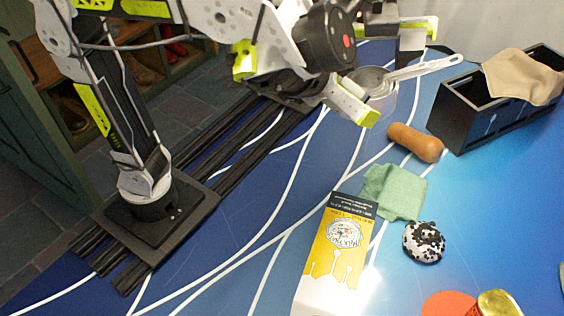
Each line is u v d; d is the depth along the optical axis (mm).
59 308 704
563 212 812
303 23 375
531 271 730
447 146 927
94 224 782
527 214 811
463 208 824
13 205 1917
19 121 1418
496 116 863
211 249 775
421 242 735
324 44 362
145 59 2481
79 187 1528
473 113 819
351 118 460
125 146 609
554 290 705
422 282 721
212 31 389
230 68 2601
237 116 1004
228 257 763
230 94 2426
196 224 774
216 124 967
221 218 821
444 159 912
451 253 758
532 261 743
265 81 428
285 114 979
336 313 601
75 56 493
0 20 1926
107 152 2133
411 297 704
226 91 2446
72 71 526
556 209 817
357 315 685
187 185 815
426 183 843
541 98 851
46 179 1821
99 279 739
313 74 407
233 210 833
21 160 1878
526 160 905
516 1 1002
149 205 720
